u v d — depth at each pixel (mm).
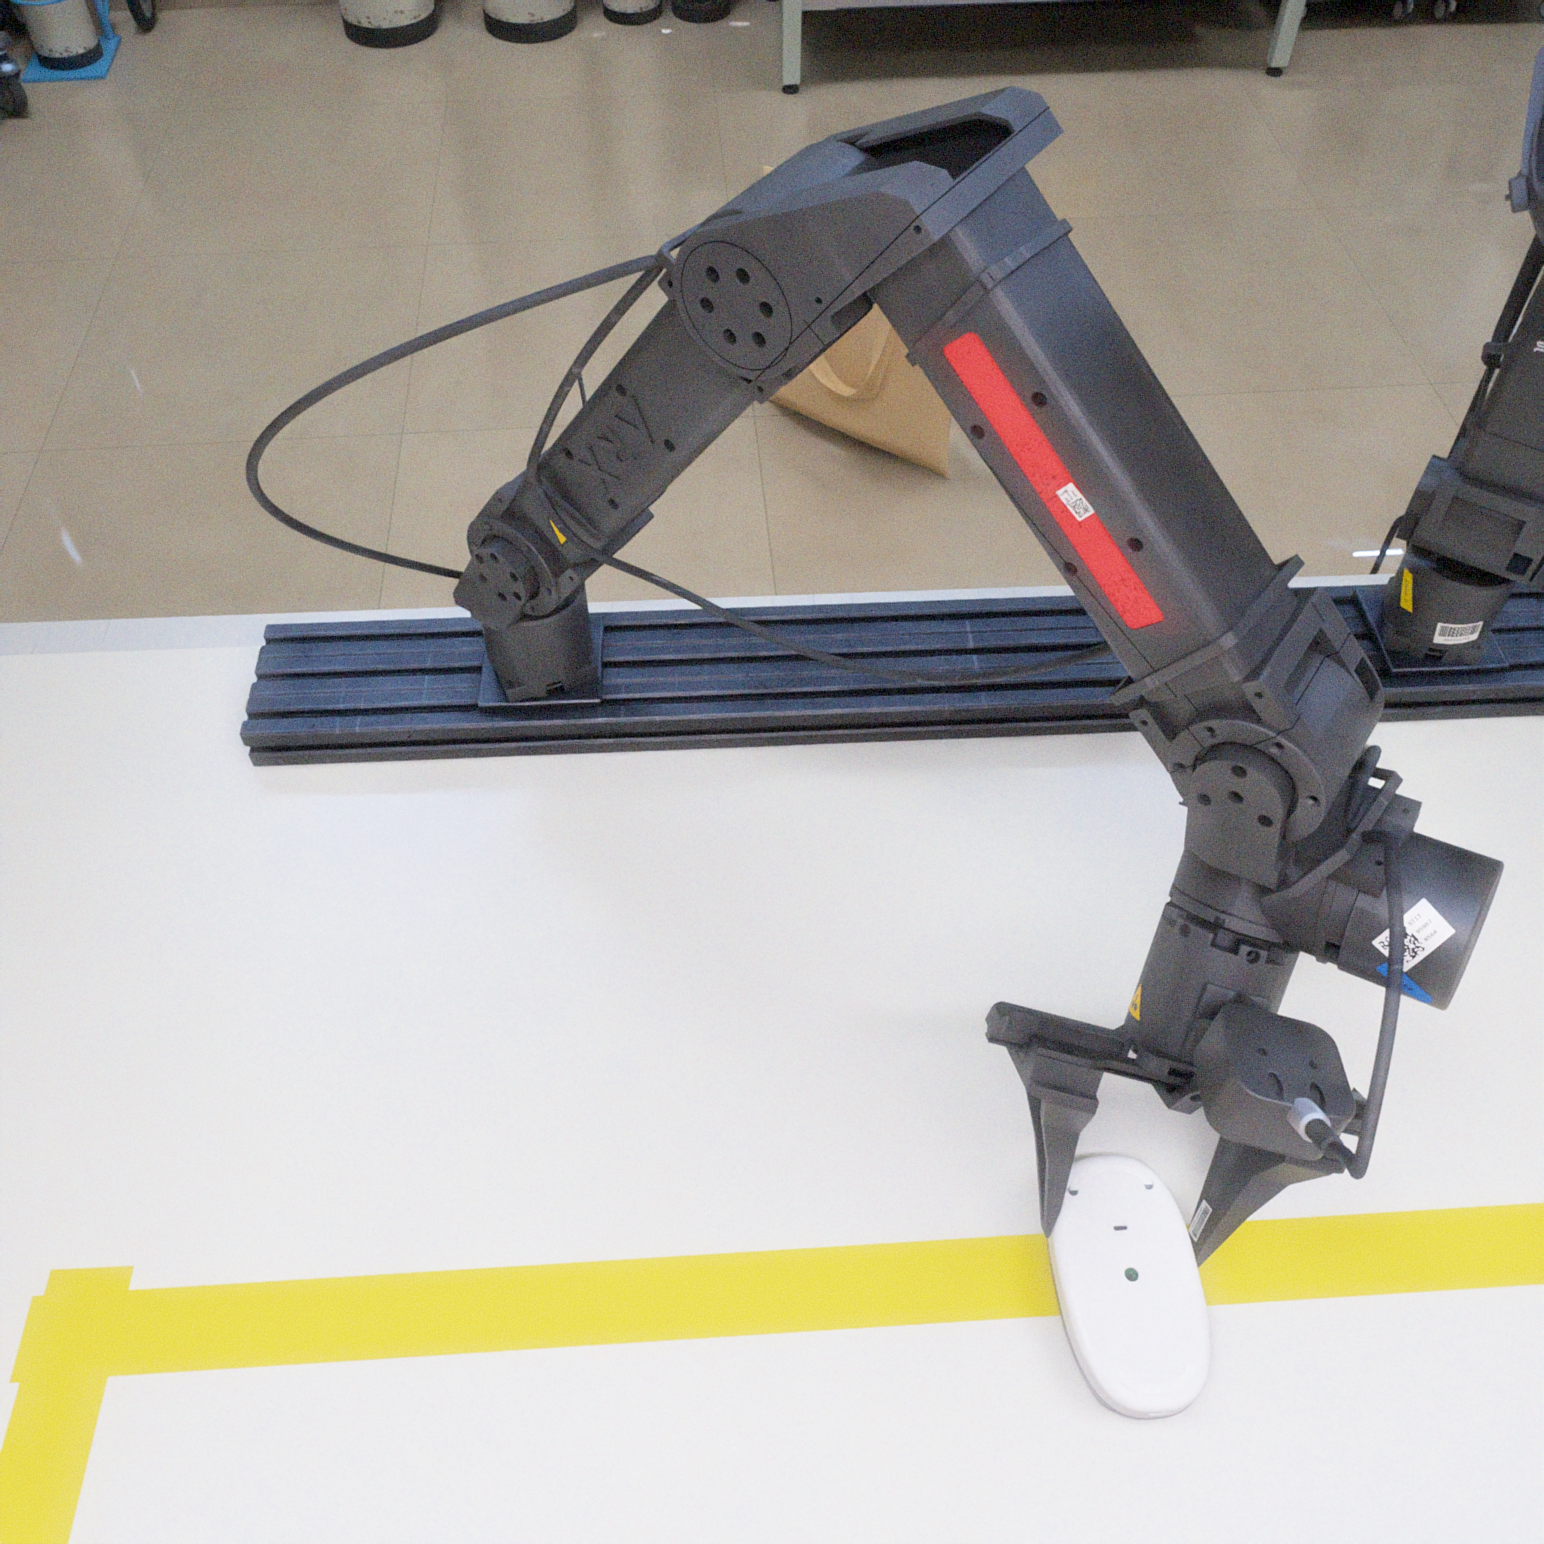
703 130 3078
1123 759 827
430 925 752
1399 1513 573
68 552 2207
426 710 816
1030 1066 581
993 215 455
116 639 892
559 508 665
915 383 2201
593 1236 645
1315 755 498
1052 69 3267
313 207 2869
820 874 774
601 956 740
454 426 2412
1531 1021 717
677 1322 621
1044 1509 574
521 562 709
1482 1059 703
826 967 736
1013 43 3353
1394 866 487
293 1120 681
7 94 3070
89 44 3228
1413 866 533
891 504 2285
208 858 780
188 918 755
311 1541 566
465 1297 627
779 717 811
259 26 3403
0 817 798
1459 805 806
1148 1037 586
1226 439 2394
